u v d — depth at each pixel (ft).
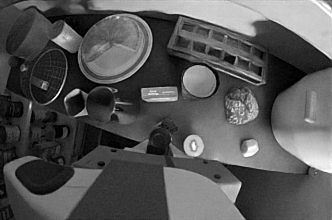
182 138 1.195
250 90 1.115
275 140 1.162
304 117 0.617
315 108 0.567
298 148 0.755
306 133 0.651
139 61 1.181
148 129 1.207
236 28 1.085
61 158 2.308
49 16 1.339
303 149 0.703
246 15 0.875
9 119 1.203
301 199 1.151
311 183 1.107
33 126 1.891
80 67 1.189
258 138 1.171
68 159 2.402
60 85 1.260
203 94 0.849
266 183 2.008
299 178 1.341
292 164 1.137
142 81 1.231
